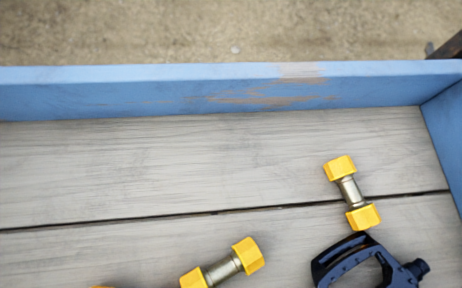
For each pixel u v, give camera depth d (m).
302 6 1.444
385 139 0.336
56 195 0.272
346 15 1.455
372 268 0.282
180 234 0.273
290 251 0.279
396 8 1.517
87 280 0.250
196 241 0.272
